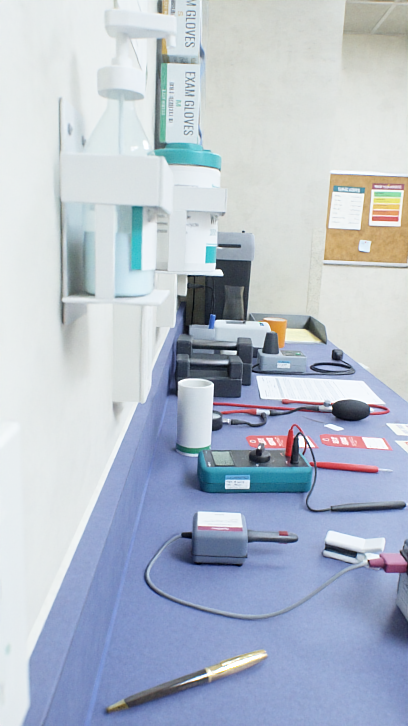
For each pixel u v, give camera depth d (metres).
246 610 0.513
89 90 0.426
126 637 0.471
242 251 1.885
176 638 0.473
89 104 0.428
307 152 2.128
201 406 0.862
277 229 2.192
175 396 1.217
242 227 2.191
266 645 0.469
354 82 3.541
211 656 0.454
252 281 2.237
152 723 0.388
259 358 1.505
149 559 0.588
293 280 2.235
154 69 0.892
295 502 0.734
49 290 0.339
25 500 0.308
